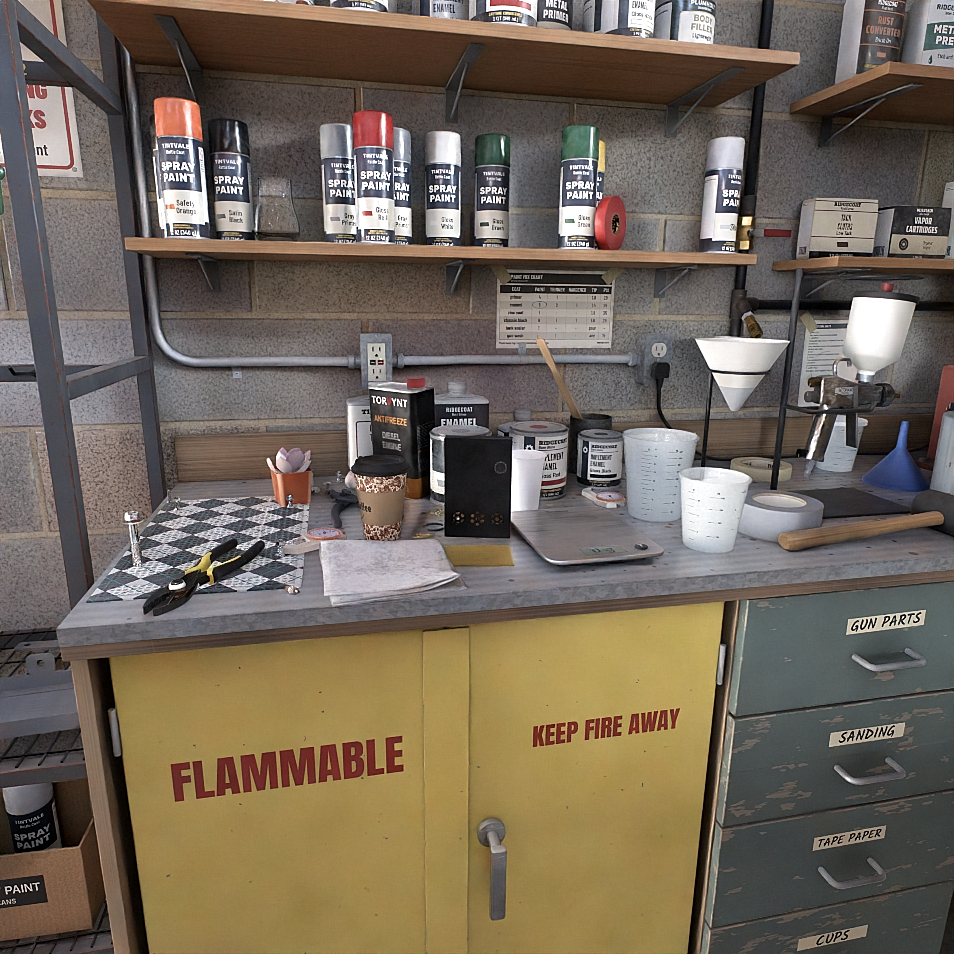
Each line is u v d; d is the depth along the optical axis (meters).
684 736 0.967
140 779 0.809
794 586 0.901
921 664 0.946
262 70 1.148
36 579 1.288
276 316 1.270
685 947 1.068
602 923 1.019
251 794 0.844
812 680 0.961
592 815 0.966
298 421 1.324
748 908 1.043
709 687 0.955
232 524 1.037
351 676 0.835
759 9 1.318
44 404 0.812
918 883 1.112
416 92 1.225
